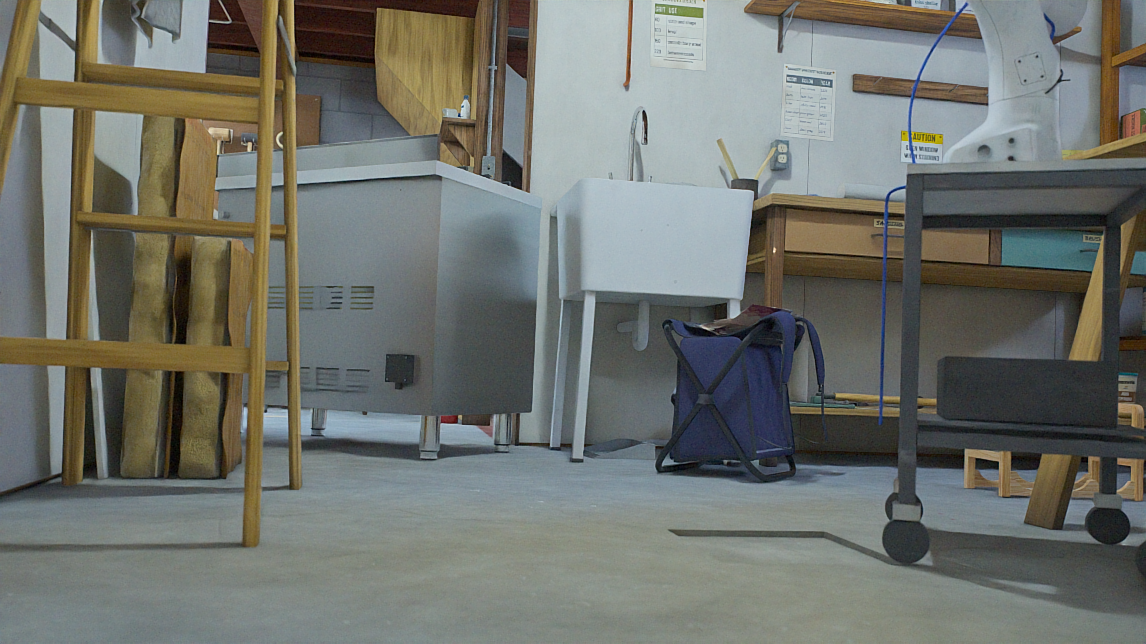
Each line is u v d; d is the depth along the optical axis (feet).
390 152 9.328
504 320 10.110
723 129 12.047
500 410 10.067
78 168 6.072
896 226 10.402
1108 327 5.808
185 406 7.072
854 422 12.220
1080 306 12.778
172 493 6.316
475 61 16.613
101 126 7.343
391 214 9.367
